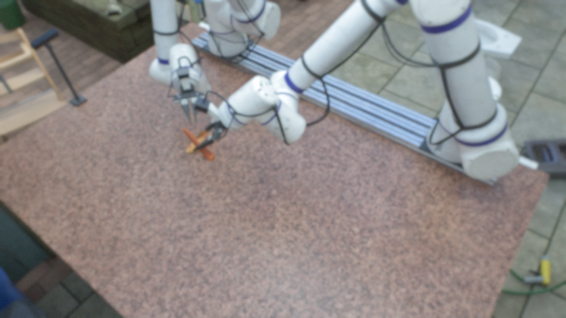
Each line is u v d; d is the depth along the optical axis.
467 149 1.241
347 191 1.515
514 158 1.227
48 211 1.518
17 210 1.527
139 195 1.547
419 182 1.527
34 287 2.234
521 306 2.051
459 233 1.382
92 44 3.656
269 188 1.541
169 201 1.522
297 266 1.331
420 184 1.521
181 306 1.263
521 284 2.123
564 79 3.142
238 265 1.343
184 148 1.693
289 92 1.302
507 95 3.055
